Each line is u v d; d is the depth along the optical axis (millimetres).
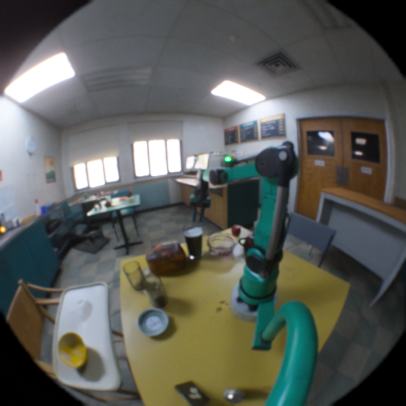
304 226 790
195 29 559
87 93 1089
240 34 618
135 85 1481
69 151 1961
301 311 72
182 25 476
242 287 301
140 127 2825
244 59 1094
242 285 301
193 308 336
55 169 1644
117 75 1045
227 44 819
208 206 505
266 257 199
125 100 1873
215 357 181
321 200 1209
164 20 357
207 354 190
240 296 294
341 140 1350
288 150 137
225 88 2015
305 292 322
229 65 1274
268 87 1788
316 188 2038
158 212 3428
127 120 2604
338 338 314
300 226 822
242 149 3528
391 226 409
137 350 173
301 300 298
